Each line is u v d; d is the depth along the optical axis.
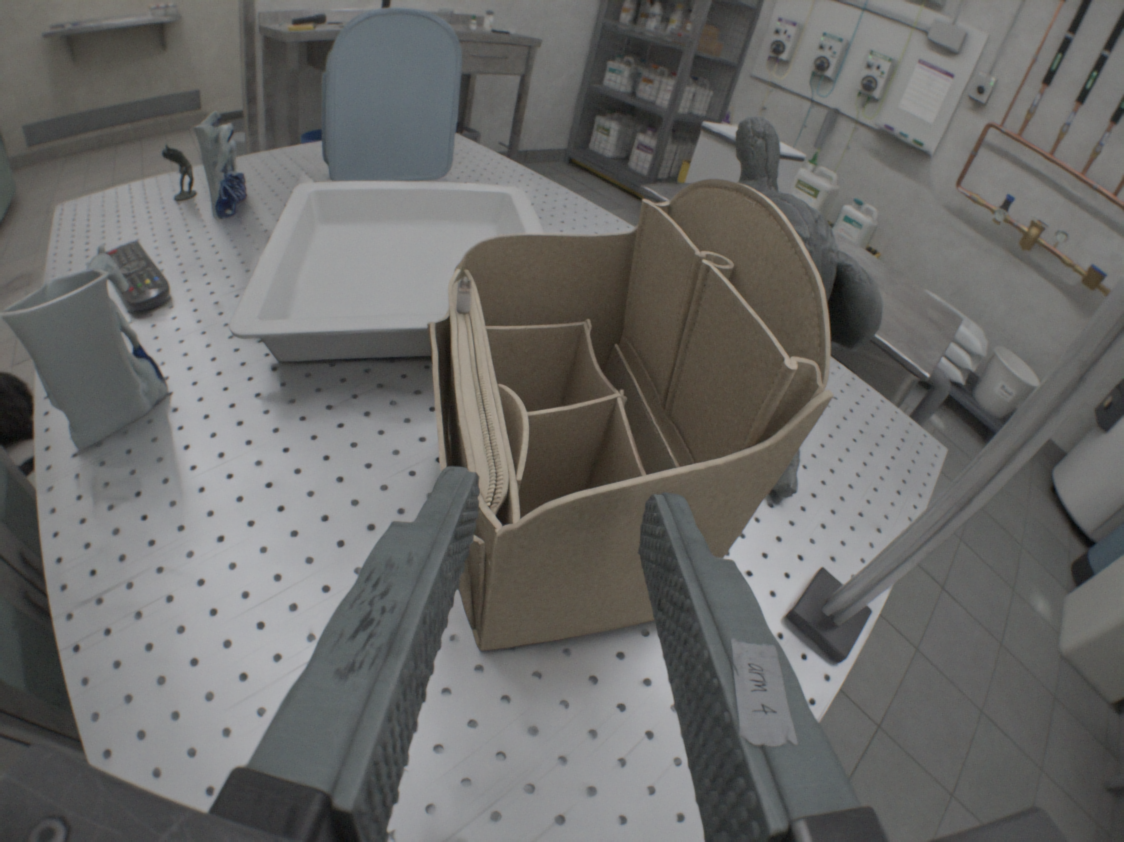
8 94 1.798
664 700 0.295
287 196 0.674
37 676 0.279
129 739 0.188
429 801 0.223
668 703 0.294
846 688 1.062
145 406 0.341
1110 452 1.543
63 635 0.209
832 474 0.486
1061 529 1.720
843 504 0.458
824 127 2.394
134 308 0.419
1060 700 1.086
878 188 2.405
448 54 0.666
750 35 2.485
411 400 0.432
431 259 0.589
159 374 0.355
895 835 0.793
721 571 0.118
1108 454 1.552
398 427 0.408
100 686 0.201
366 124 0.672
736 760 0.067
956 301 2.312
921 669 1.125
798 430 0.205
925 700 1.057
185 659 0.233
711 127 1.703
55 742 0.259
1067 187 1.648
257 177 0.712
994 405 1.955
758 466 0.215
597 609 0.272
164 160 2.418
